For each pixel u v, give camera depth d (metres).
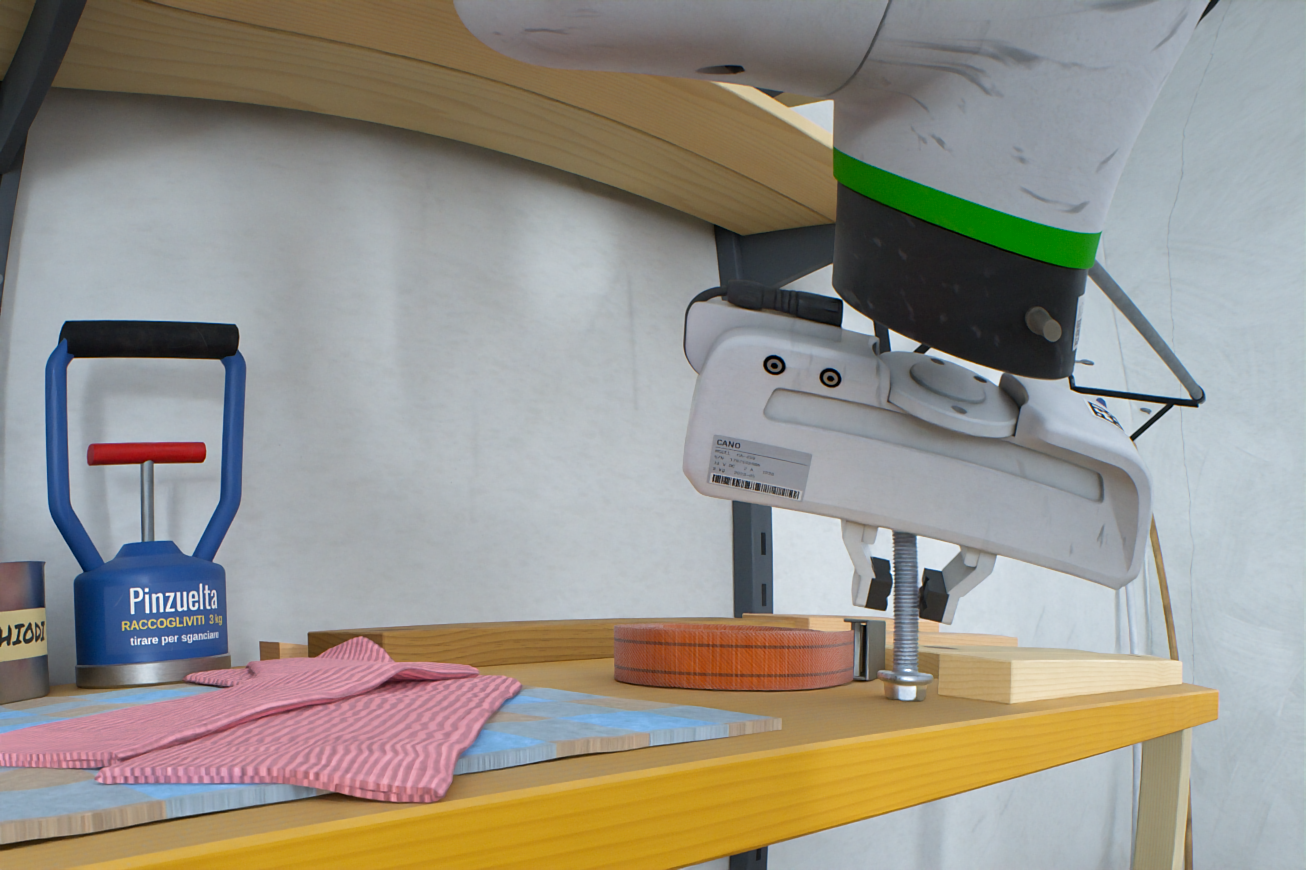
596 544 0.880
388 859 0.215
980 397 0.332
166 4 0.408
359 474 0.731
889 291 0.290
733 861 1.061
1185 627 1.899
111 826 0.202
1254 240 1.509
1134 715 0.517
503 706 0.349
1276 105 1.475
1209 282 1.576
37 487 0.593
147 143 0.562
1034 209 0.231
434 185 0.709
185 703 0.357
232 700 0.318
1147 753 0.763
